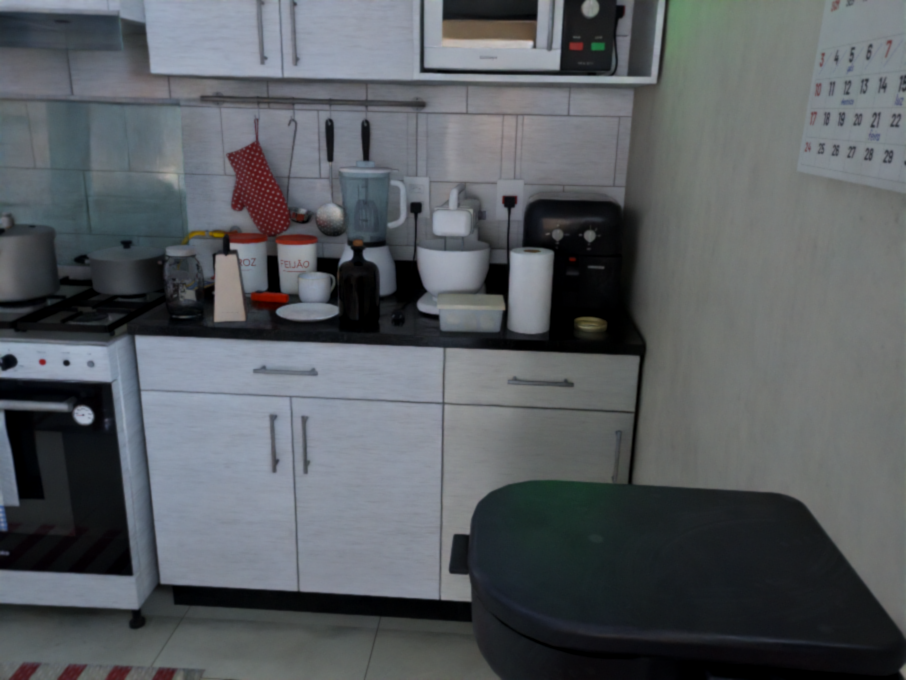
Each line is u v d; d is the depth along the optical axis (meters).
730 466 1.160
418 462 1.993
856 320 0.771
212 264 2.469
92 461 1.952
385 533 2.063
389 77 1.943
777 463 0.969
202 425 2.006
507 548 0.495
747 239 1.124
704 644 0.419
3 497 1.967
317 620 2.207
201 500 2.073
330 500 2.045
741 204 1.160
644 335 1.893
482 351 1.890
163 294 2.321
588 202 1.995
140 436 2.047
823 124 0.861
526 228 2.028
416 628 2.181
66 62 2.316
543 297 1.871
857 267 0.774
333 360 1.926
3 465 1.941
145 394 1.991
